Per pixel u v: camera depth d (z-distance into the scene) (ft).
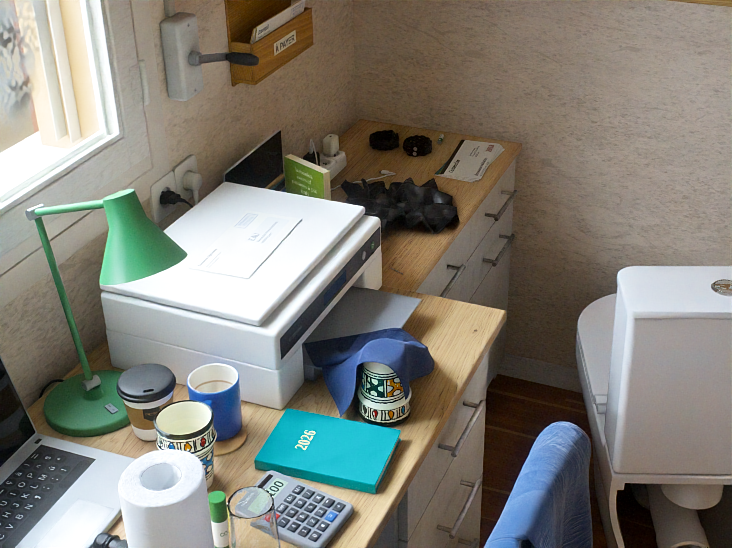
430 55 8.757
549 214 9.023
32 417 5.639
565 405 9.582
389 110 9.156
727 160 8.190
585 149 8.611
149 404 5.293
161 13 6.311
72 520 4.917
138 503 3.976
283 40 7.380
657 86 8.131
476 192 7.992
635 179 8.564
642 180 8.544
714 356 6.246
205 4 6.736
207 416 5.083
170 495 4.010
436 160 8.495
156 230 4.678
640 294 6.235
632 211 8.708
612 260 8.995
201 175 7.086
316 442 5.333
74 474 5.190
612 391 6.716
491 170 8.318
